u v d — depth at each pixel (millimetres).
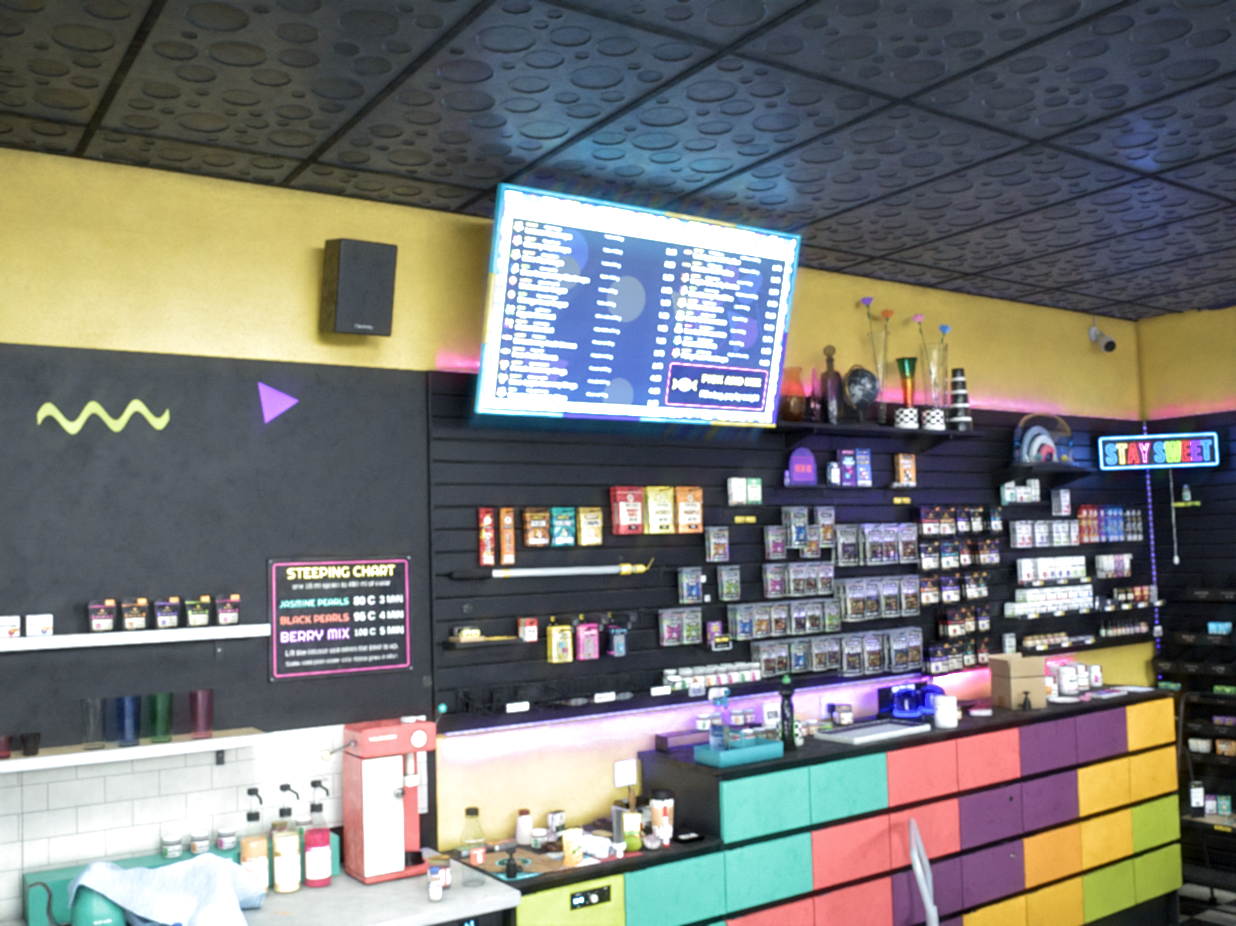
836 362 4930
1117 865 4980
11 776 3034
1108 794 4979
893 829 4210
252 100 2928
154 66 2690
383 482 3719
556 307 3663
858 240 4466
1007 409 5570
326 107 2993
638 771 4183
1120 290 5508
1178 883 5241
